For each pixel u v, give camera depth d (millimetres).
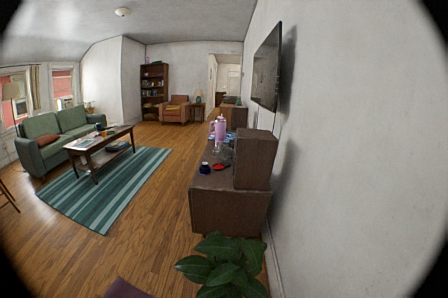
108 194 1218
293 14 598
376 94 218
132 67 3336
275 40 688
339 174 350
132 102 3645
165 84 3957
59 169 1390
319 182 449
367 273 151
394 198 157
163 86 3875
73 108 1813
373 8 148
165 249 826
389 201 168
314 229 419
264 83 968
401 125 157
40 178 1084
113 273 556
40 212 683
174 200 1315
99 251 660
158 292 533
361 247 202
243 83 3453
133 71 3423
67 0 717
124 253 717
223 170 919
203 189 741
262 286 332
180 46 3736
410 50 101
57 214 773
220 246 372
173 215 1139
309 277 348
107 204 1093
